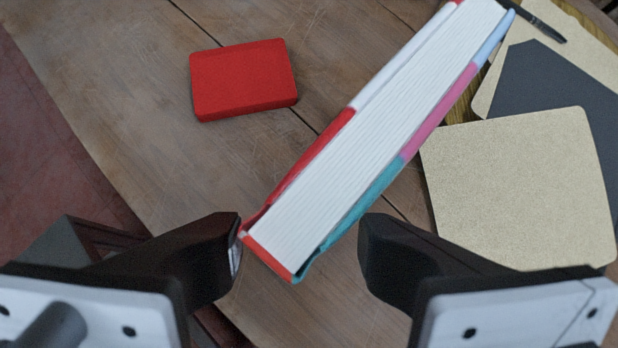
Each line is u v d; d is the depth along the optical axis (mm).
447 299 54
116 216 1012
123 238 771
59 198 1008
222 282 108
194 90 311
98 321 52
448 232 307
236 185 314
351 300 297
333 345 287
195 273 99
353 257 306
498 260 302
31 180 1012
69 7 350
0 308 52
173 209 304
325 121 334
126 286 56
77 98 322
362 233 120
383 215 123
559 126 320
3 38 1136
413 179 327
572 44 341
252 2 363
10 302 51
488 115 324
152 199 305
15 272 56
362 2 374
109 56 336
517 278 58
